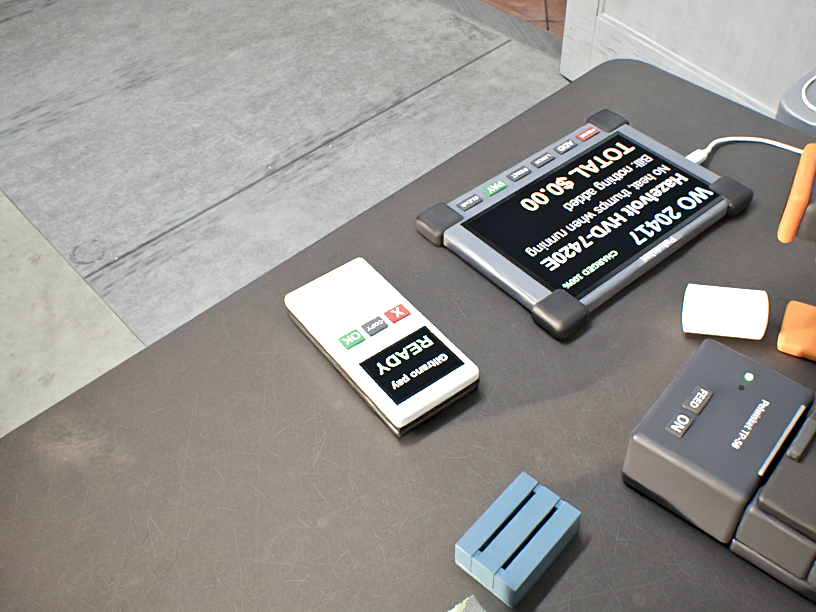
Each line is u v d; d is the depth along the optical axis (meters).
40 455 0.649
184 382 0.694
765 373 0.613
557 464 0.633
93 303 0.924
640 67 1.005
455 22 2.590
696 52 1.944
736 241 0.796
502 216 0.799
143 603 0.566
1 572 0.584
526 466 0.633
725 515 0.563
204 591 0.571
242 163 2.130
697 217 0.794
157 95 2.349
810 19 1.674
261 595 0.568
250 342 0.723
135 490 0.626
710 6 1.861
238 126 2.240
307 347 0.717
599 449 0.641
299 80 2.386
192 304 1.798
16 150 2.187
